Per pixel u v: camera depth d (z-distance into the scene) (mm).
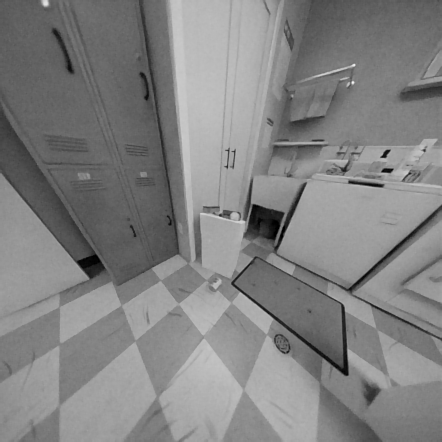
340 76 1155
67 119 537
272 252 1554
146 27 597
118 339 730
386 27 942
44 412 513
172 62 573
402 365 715
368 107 1115
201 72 684
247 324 843
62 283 924
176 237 1315
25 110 464
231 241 928
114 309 868
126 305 896
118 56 572
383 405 531
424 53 887
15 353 653
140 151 771
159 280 1094
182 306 916
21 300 808
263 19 837
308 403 578
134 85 644
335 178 919
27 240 727
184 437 487
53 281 883
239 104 961
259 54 926
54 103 501
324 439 504
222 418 529
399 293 876
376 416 511
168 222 1135
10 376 587
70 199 635
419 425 412
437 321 805
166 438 483
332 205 977
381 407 528
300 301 1007
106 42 534
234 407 555
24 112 464
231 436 496
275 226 1736
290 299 1016
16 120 459
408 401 474
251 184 1645
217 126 900
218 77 765
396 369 699
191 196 951
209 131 867
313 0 1108
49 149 533
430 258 736
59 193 601
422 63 903
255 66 942
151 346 713
